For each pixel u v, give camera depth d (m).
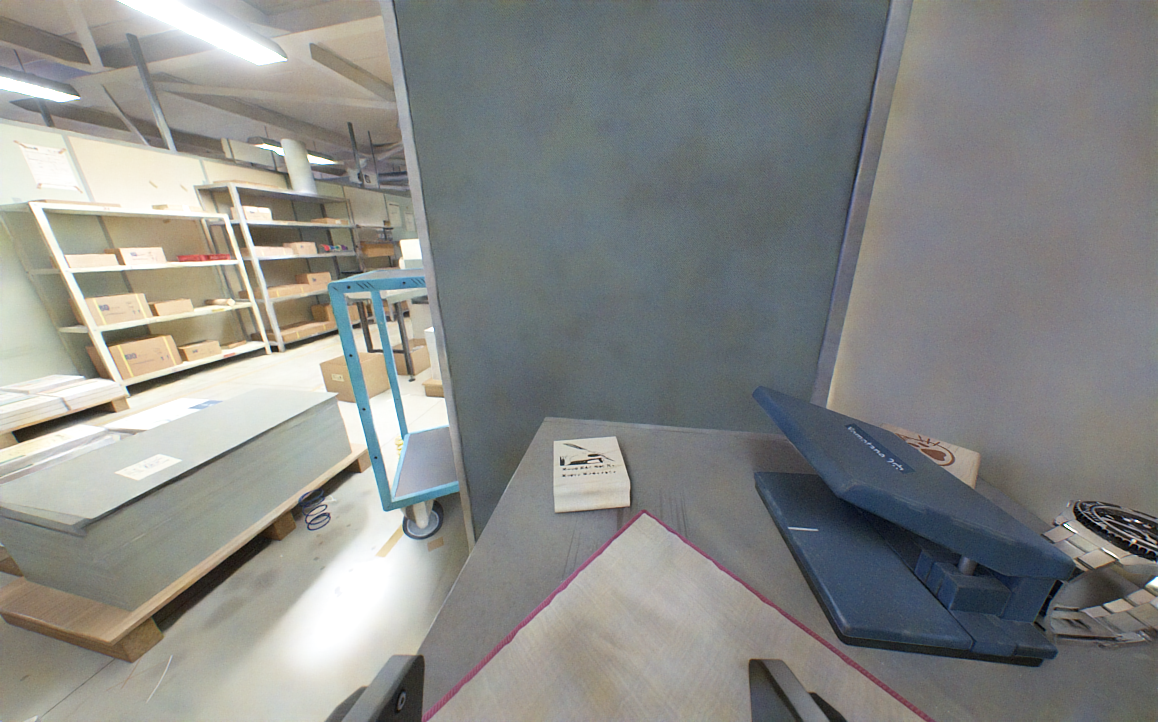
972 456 0.273
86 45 2.868
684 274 0.500
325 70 3.422
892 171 0.414
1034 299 0.261
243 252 3.701
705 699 0.156
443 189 0.537
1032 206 0.264
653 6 0.415
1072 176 0.240
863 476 0.161
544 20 0.442
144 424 1.600
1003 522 0.164
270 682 0.918
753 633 0.181
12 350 2.521
